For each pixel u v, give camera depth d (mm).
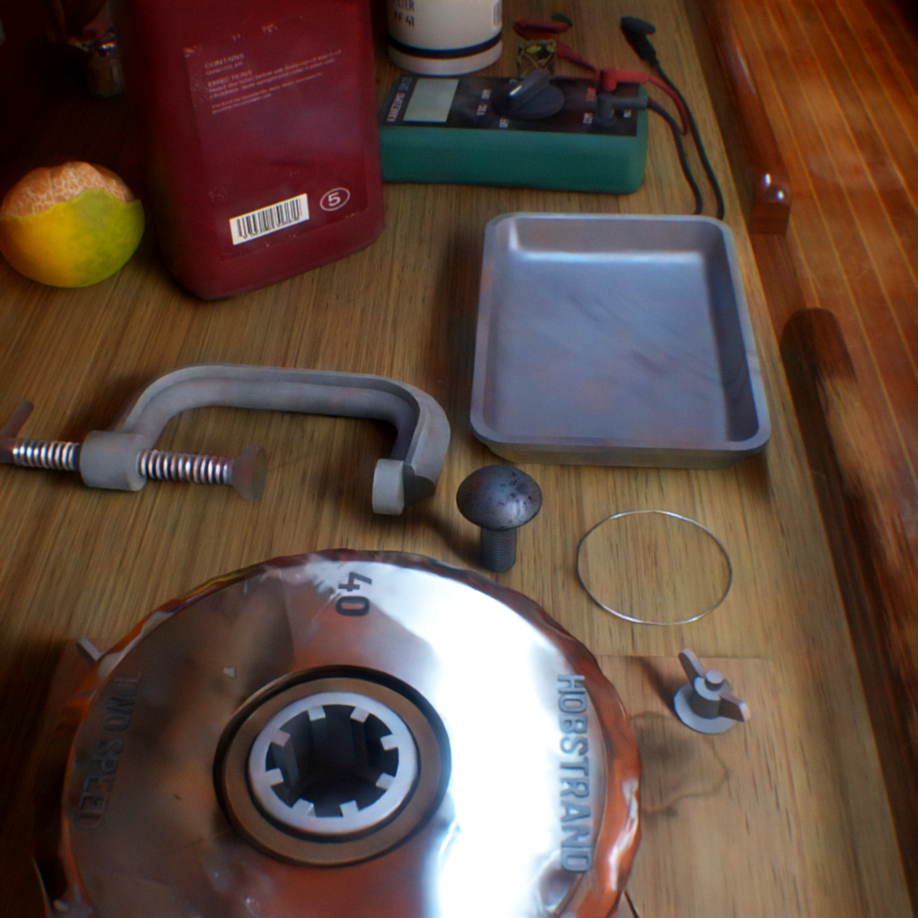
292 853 206
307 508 487
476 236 625
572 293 580
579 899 195
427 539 471
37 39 766
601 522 468
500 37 771
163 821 210
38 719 419
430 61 758
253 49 510
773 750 371
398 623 239
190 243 565
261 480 483
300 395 512
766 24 2800
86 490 503
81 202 562
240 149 538
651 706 386
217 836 207
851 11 2840
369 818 208
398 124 645
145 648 239
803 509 469
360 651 235
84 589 463
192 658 236
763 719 380
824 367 484
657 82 646
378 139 584
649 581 448
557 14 806
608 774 212
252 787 214
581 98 656
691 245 593
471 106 656
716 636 427
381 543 471
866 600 405
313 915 196
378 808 209
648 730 380
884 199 2204
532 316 568
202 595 249
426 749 220
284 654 235
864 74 2586
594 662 234
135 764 219
